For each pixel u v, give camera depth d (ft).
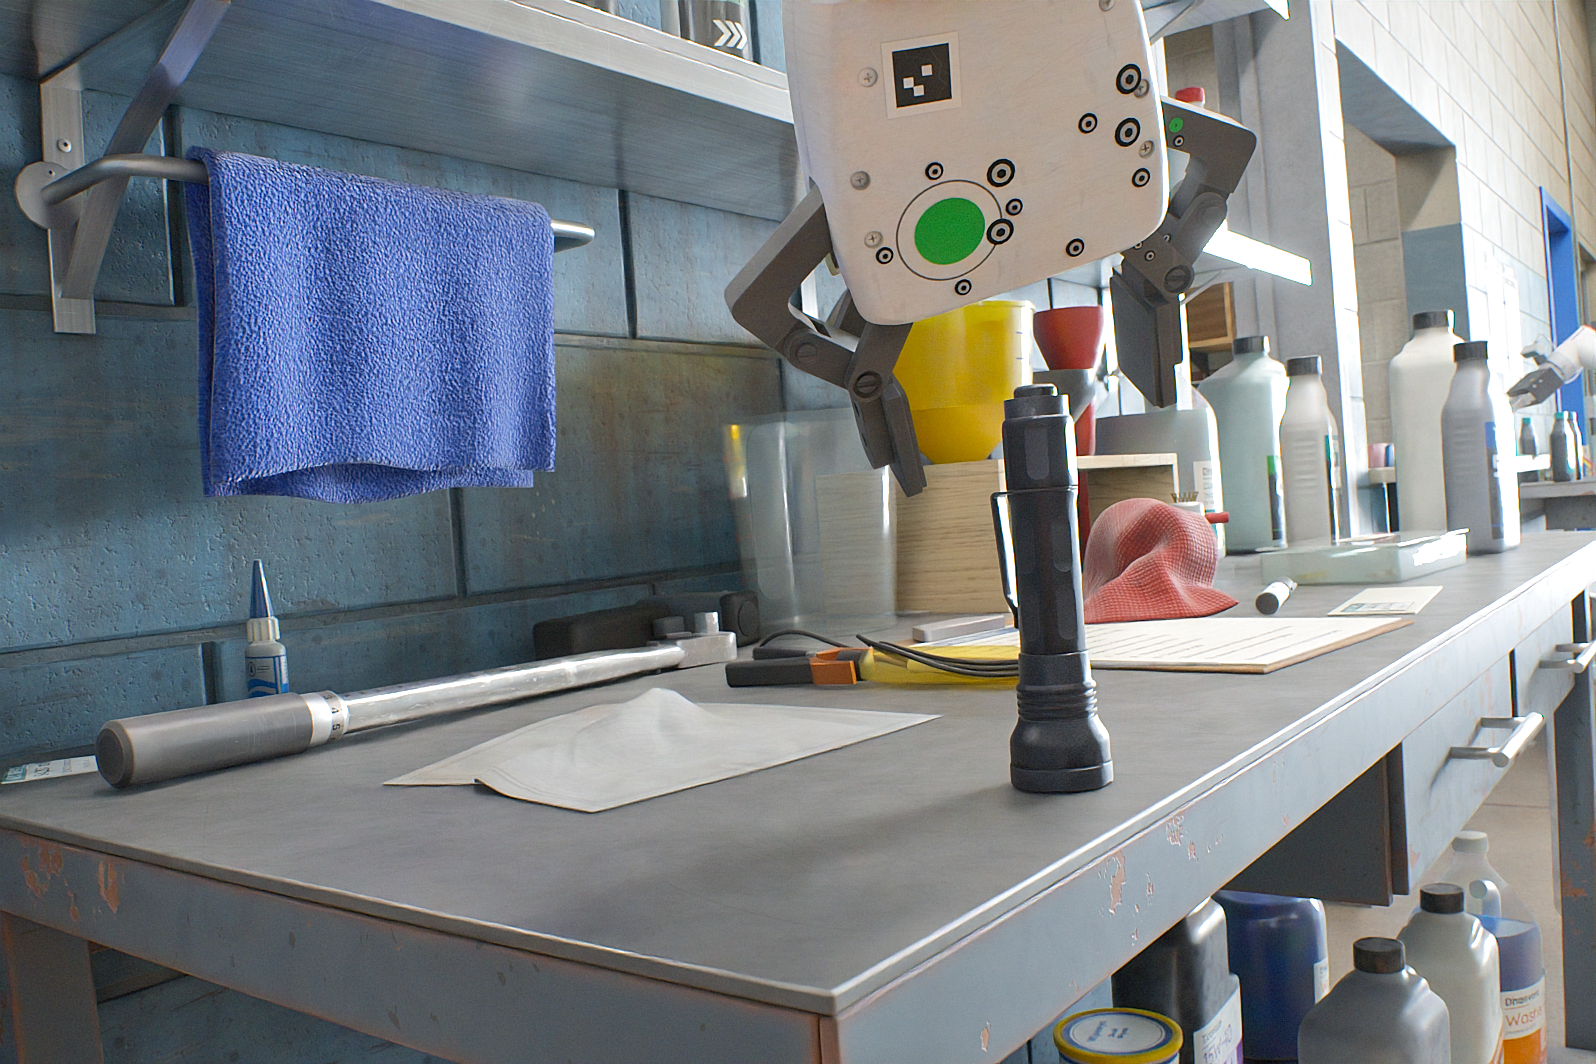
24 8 2.125
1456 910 4.636
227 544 2.748
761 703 2.405
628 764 1.871
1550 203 19.593
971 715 2.099
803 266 1.264
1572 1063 5.241
